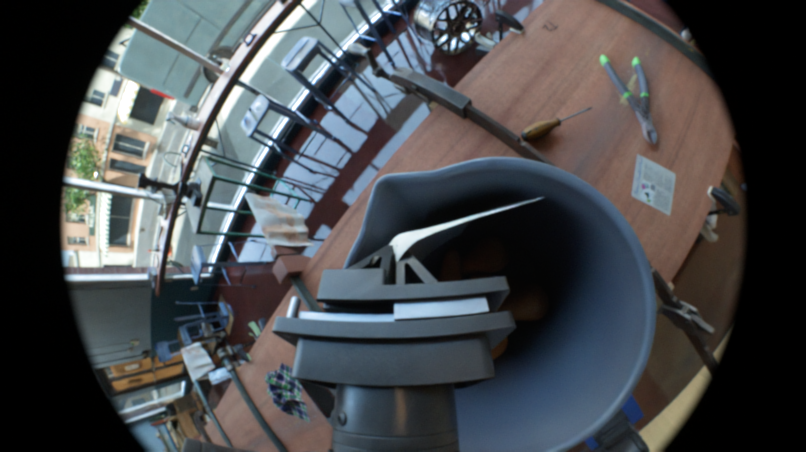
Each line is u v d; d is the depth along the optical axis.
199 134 1.159
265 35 1.028
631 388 0.100
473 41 1.508
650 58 0.274
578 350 0.194
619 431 0.229
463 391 0.249
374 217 0.208
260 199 0.715
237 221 2.367
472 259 0.374
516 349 0.312
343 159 1.907
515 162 0.161
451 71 1.608
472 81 0.457
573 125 0.366
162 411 3.135
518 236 0.358
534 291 0.304
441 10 1.144
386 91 1.821
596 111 0.344
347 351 0.077
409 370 0.071
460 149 0.456
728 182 0.342
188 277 2.169
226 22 2.512
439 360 0.073
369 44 1.953
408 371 0.070
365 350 0.077
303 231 0.742
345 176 1.878
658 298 0.264
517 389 0.226
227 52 2.985
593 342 0.174
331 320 0.083
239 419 0.738
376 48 1.944
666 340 0.805
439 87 0.428
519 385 0.231
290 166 2.183
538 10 0.396
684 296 0.788
